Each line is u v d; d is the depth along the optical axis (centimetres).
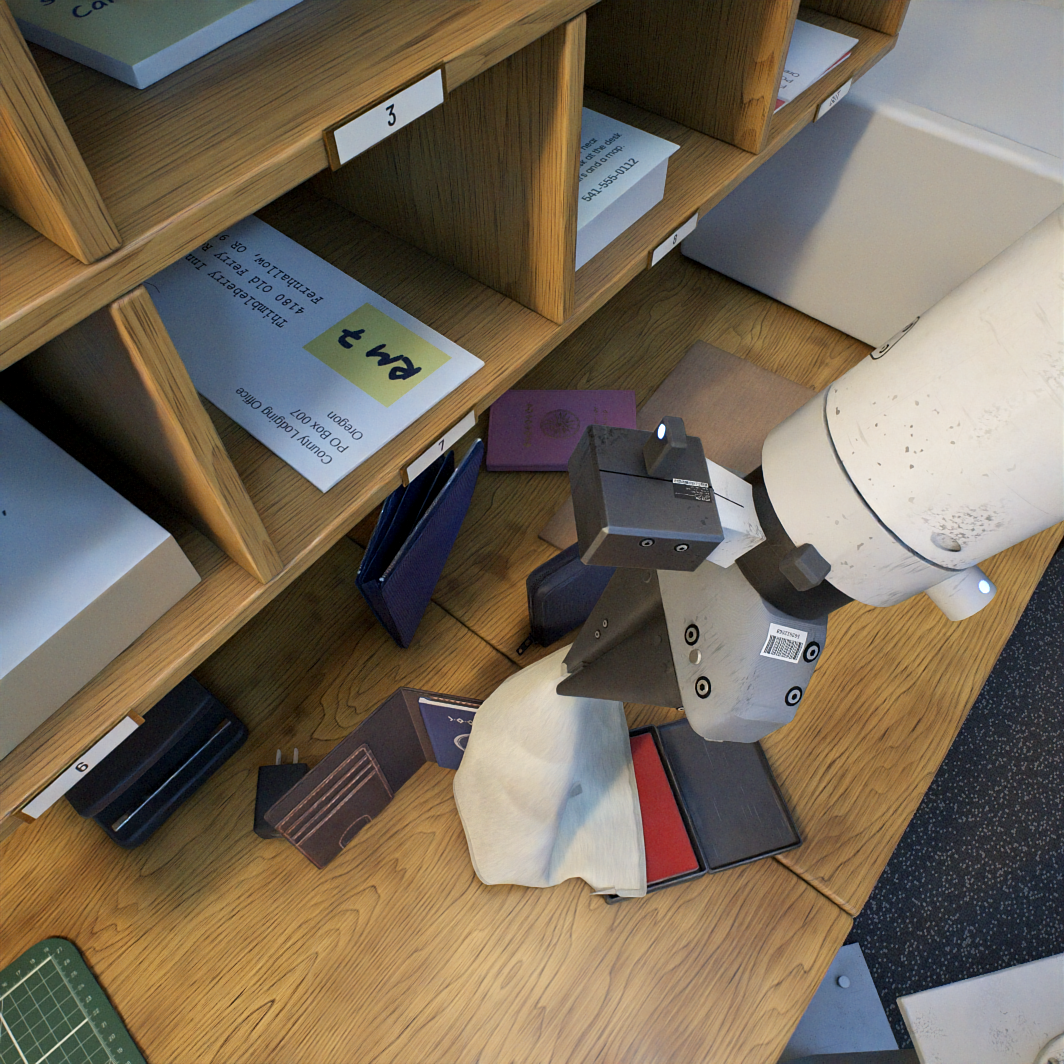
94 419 33.6
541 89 32.6
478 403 39.5
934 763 60.6
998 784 150.4
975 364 21.5
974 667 64.9
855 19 59.7
